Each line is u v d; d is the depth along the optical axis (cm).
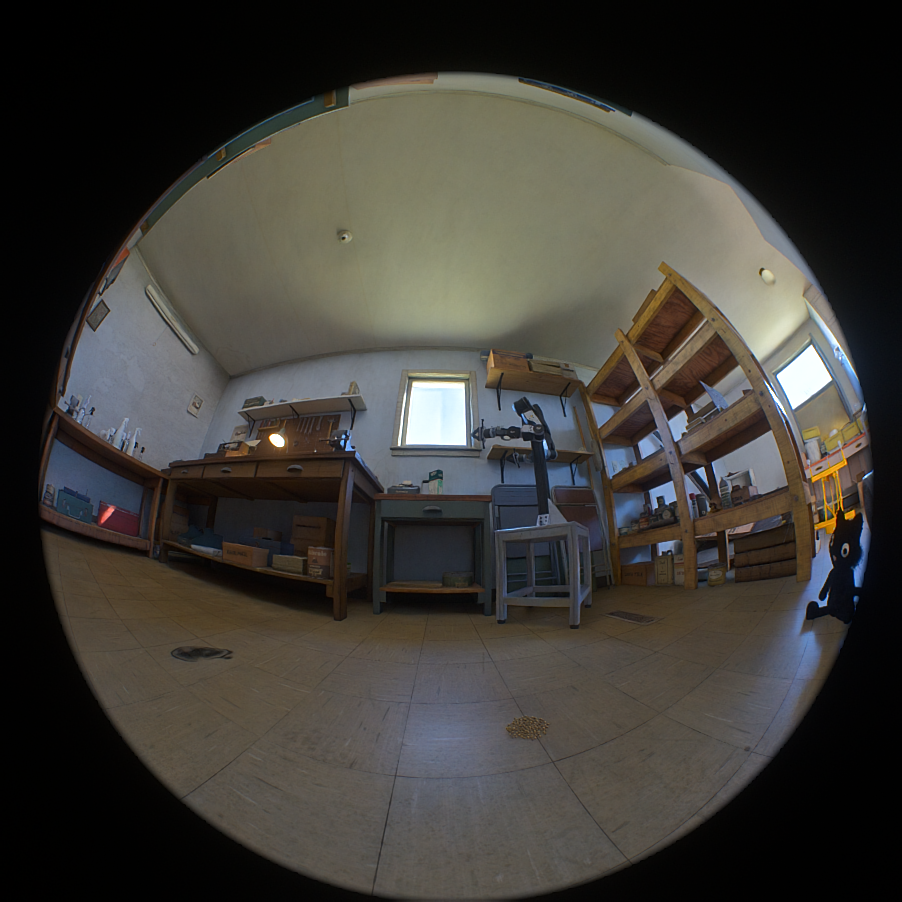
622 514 188.7
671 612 66.8
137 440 79.9
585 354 221.4
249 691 24.5
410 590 122.0
